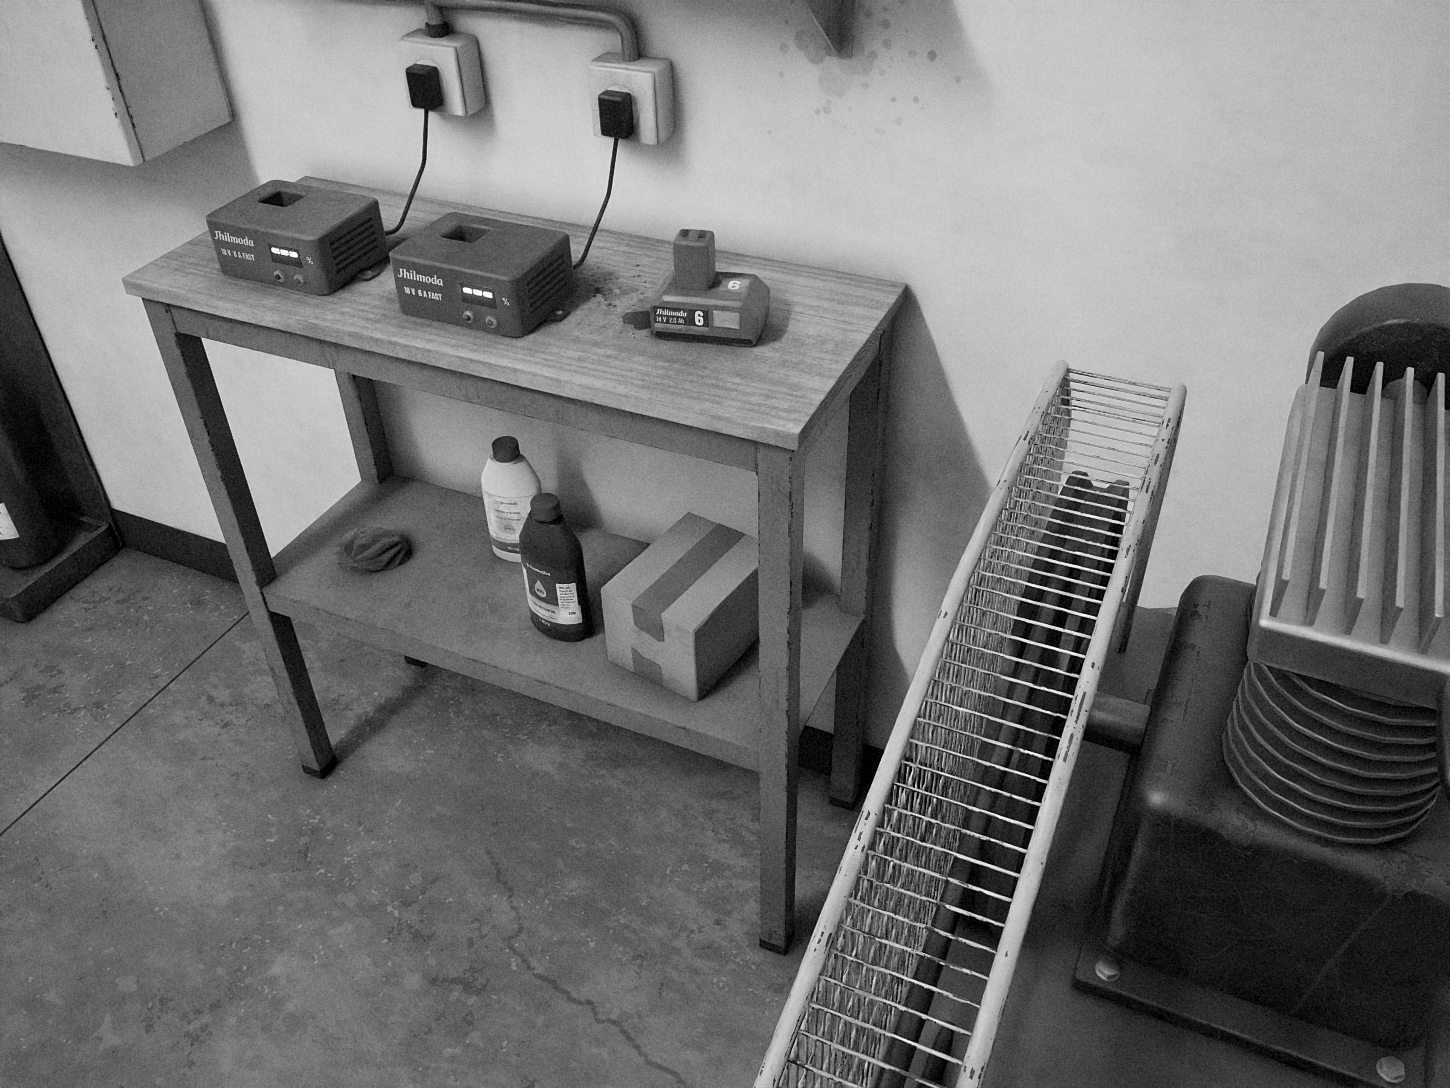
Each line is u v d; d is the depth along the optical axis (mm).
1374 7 1130
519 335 1390
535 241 1416
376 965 1813
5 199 2114
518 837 1990
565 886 1914
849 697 1862
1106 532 717
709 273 1343
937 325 1506
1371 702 638
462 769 2105
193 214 1941
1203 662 817
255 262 1496
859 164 1428
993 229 1405
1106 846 910
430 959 1819
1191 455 1464
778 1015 1738
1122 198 1325
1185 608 869
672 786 2066
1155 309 1380
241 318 1481
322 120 1723
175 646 2361
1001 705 730
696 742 1612
